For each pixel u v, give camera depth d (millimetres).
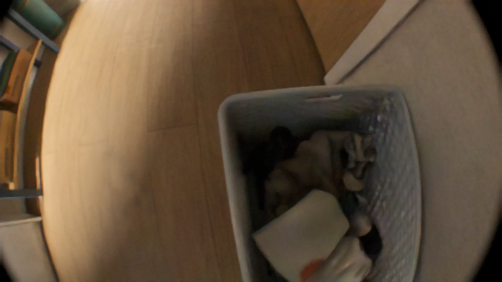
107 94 618
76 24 708
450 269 128
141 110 605
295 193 395
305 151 376
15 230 319
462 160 151
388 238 316
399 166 296
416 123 262
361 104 359
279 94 267
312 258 262
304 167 342
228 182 247
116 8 707
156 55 642
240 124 385
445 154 191
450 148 179
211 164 577
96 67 642
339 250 291
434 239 195
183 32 658
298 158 351
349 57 435
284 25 663
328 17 491
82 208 545
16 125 411
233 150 303
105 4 722
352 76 463
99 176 567
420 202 235
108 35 672
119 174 569
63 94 626
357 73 436
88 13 719
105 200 553
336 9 432
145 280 506
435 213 207
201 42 648
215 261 526
